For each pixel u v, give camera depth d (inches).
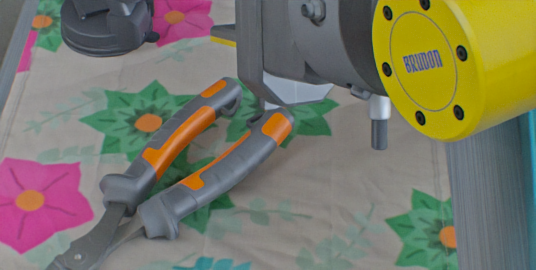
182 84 31.62
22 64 32.25
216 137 30.09
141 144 29.91
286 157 29.56
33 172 29.17
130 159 29.51
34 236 27.60
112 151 29.71
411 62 17.35
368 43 19.48
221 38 26.23
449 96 16.84
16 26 33.57
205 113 29.26
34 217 28.05
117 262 27.02
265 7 23.47
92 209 28.24
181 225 27.86
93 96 31.25
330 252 27.25
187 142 29.13
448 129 17.11
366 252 27.25
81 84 31.62
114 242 26.98
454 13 16.15
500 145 29.92
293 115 30.70
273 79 24.00
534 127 30.19
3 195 28.58
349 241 27.50
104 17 32.56
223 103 29.57
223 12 33.94
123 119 30.58
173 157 28.79
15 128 30.35
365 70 20.10
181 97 31.23
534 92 16.94
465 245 27.44
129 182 27.63
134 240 27.52
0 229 27.76
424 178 29.01
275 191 28.70
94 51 32.28
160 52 32.60
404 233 27.68
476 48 16.05
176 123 28.93
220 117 30.64
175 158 29.54
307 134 30.17
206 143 29.93
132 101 31.11
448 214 28.12
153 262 27.03
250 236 27.62
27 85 31.60
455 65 16.48
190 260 27.07
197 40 33.00
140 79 31.76
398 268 26.89
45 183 28.89
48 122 30.51
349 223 27.92
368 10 19.25
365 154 29.64
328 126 30.39
